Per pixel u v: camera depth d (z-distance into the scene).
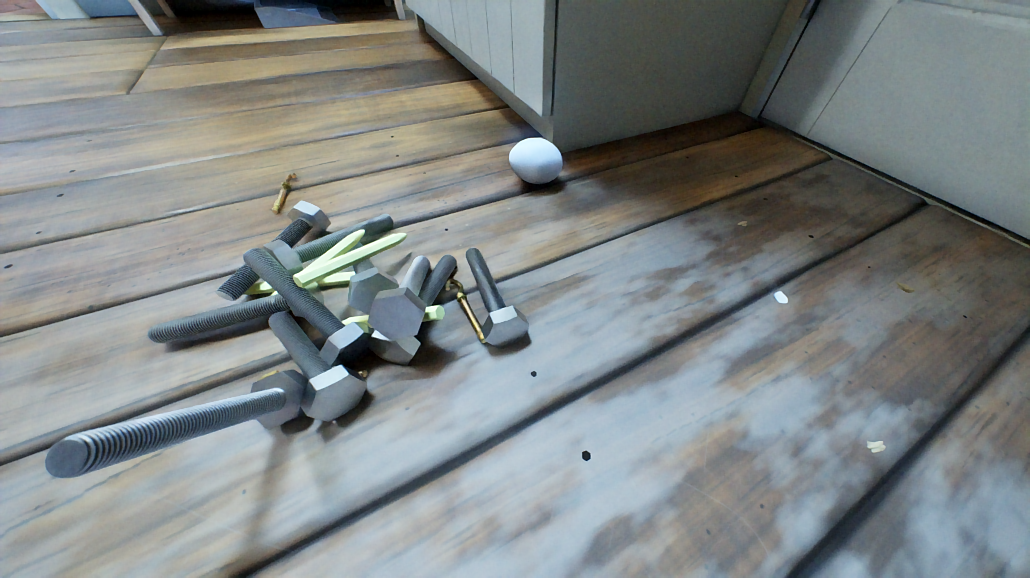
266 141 0.545
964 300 0.369
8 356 0.284
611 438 0.259
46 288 0.333
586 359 0.303
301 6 1.163
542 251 0.396
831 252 0.419
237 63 0.784
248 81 0.716
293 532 0.214
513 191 0.477
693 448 0.256
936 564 0.215
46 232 0.385
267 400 0.228
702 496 0.235
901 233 0.446
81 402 0.261
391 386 0.280
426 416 0.265
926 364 0.313
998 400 0.292
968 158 0.457
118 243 0.378
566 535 0.218
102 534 0.209
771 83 0.637
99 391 0.267
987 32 0.409
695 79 0.586
